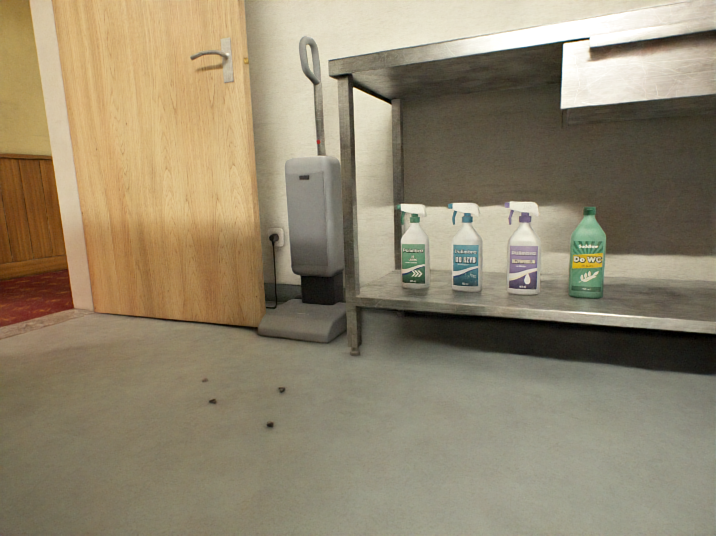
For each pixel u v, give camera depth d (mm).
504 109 1689
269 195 2164
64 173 2123
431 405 1128
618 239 1612
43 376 1402
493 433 992
